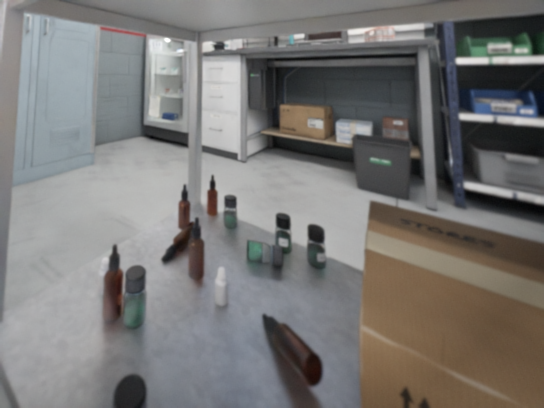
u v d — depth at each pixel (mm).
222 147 2122
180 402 354
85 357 408
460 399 186
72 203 1335
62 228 1118
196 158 912
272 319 454
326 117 1978
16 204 1315
